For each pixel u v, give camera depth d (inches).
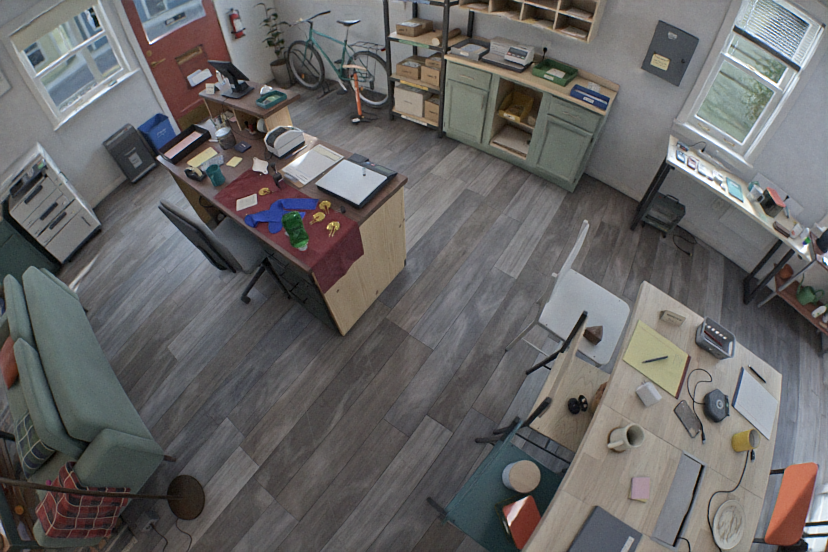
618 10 64.12
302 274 57.89
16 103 58.76
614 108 86.92
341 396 71.03
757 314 78.92
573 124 84.25
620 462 36.90
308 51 143.44
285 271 64.77
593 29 66.40
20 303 48.40
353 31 120.79
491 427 67.20
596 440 38.80
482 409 69.33
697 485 33.91
